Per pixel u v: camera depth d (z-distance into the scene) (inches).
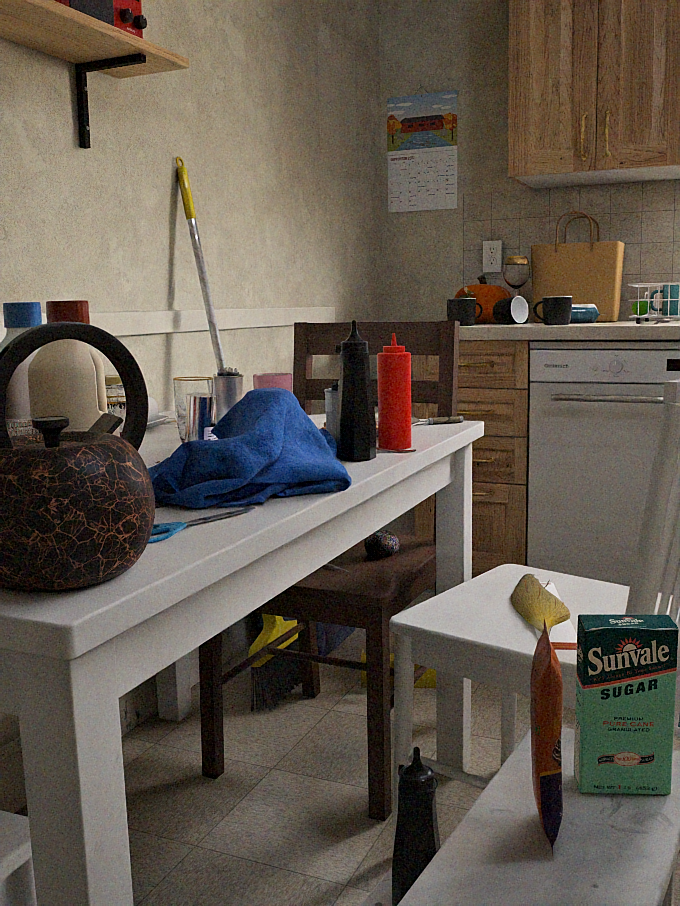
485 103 127.94
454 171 131.04
